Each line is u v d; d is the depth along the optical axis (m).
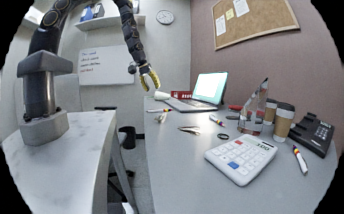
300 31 0.181
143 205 0.623
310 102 0.236
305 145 0.140
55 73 0.170
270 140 0.229
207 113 0.532
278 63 0.417
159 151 0.213
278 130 0.211
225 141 0.253
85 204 0.052
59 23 0.113
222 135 0.288
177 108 0.555
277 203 0.057
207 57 1.209
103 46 1.296
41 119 0.113
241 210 0.073
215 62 1.070
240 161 0.148
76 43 1.142
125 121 1.634
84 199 0.057
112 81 1.457
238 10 0.574
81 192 0.064
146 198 0.699
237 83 0.803
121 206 0.402
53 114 0.154
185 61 1.673
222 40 0.884
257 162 0.135
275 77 0.459
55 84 0.449
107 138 0.212
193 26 1.461
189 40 1.612
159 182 0.133
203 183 0.131
